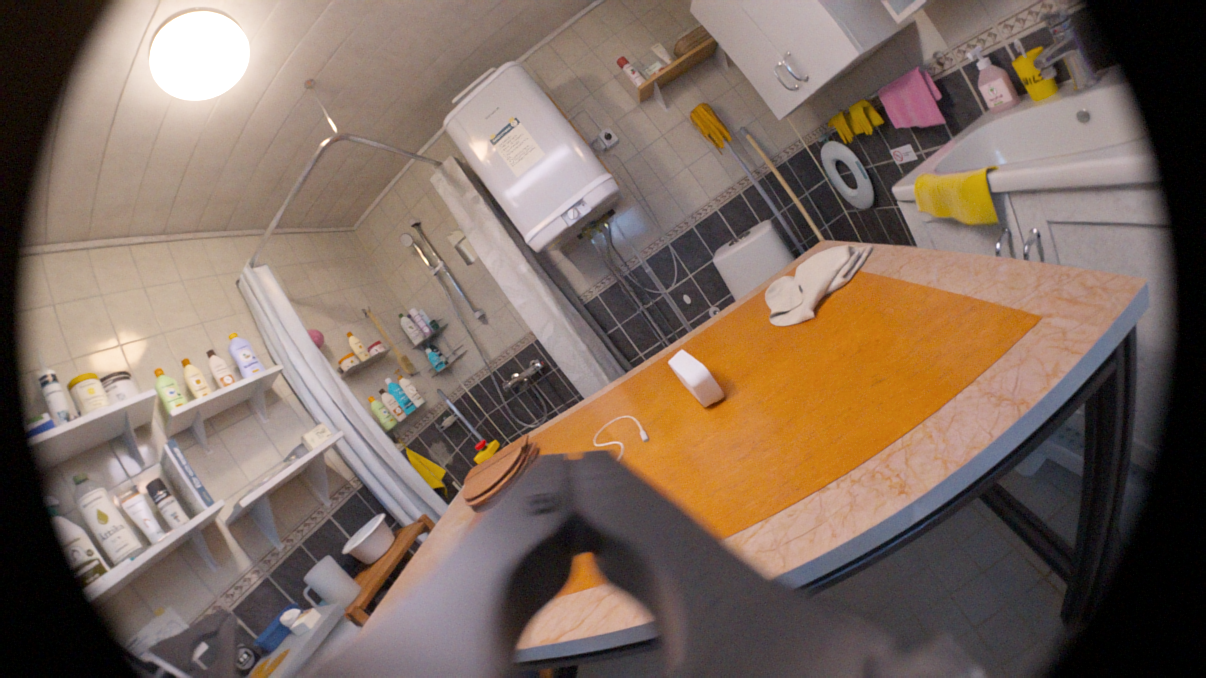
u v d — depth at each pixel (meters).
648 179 1.687
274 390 1.038
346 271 1.724
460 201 1.558
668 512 0.062
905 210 0.622
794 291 0.661
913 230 0.632
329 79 0.958
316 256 1.569
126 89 0.408
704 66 1.515
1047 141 0.369
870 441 0.277
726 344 0.719
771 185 1.608
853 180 1.347
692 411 0.576
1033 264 0.248
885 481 0.232
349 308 1.613
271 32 0.644
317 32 0.762
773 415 0.421
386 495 1.126
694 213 1.695
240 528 0.683
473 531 0.058
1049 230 0.297
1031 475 0.516
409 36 1.044
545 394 2.021
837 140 1.270
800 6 0.674
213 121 0.712
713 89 1.538
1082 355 0.149
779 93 1.069
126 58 0.359
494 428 2.097
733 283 1.532
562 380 1.987
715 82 1.528
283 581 0.697
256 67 0.697
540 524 0.061
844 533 0.222
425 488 1.243
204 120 0.681
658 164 1.664
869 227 1.448
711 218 1.689
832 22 0.626
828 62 0.745
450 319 1.996
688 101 1.570
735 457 0.403
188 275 0.885
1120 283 0.141
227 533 0.641
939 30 0.529
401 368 1.722
